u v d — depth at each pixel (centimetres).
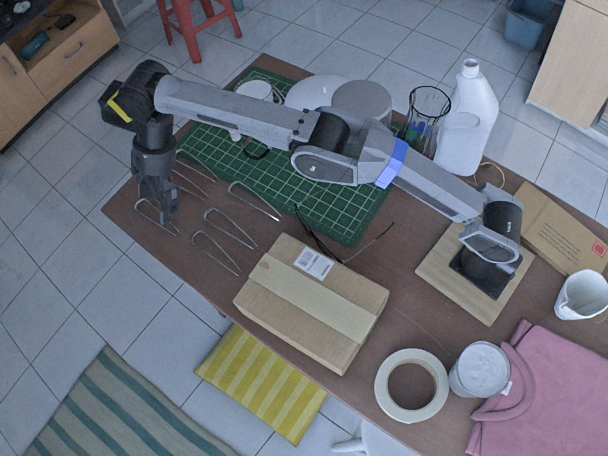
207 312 148.3
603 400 54.9
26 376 142.4
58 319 152.5
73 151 193.4
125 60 222.3
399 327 66.5
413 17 213.6
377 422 60.0
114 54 226.9
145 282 156.3
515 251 53.5
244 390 126.7
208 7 223.9
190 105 54.4
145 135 63.6
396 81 190.9
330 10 222.5
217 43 218.3
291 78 95.1
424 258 69.7
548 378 58.5
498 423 56.6
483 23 207.7
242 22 225.2
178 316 148.7
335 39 209.4
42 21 207.6
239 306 63.9
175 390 136.2
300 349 64.4
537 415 56.1
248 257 75.1
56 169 189.4
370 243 70.3
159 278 156.5
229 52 213.2
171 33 228.7
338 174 52.9
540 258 68.8
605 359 57.6
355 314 61.1
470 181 77.5
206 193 82.5
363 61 199.4
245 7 232.5
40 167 191.7
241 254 75.5
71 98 213.3
